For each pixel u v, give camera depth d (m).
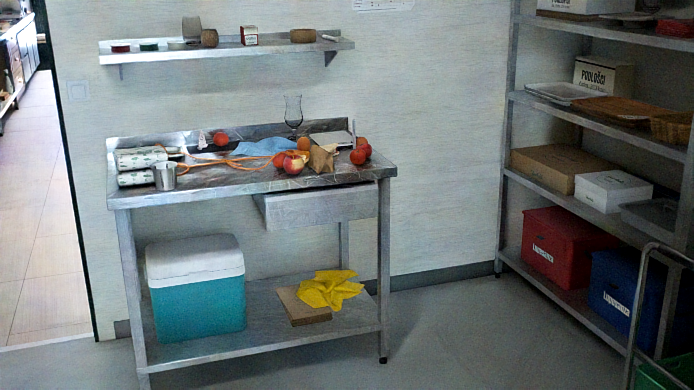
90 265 2.966
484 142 3.390
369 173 2.551
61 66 2.675
